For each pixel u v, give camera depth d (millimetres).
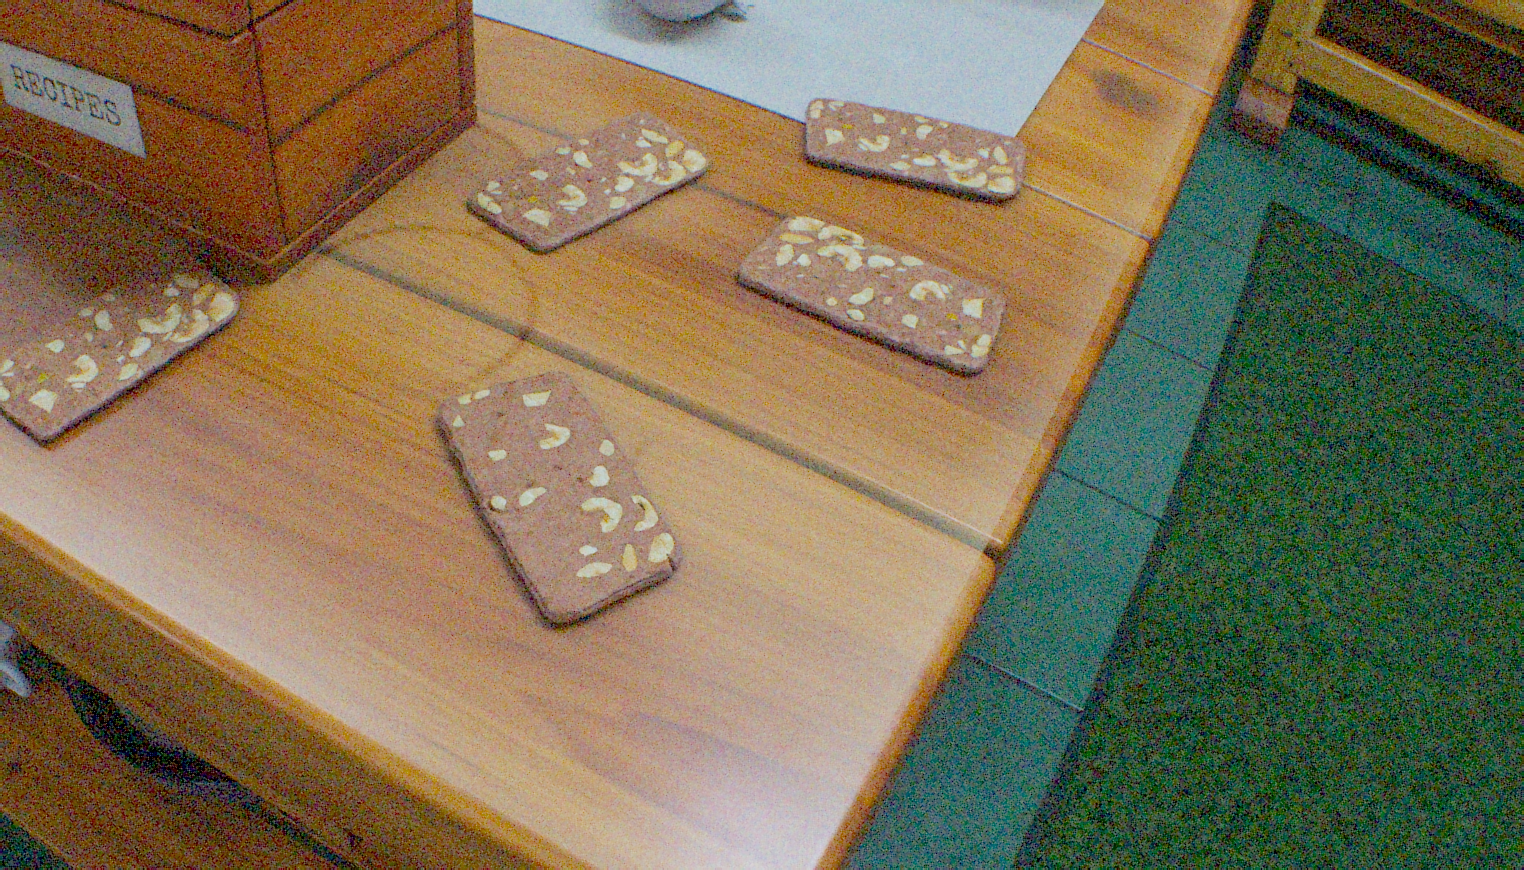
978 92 468
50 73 385
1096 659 1399
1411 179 2000
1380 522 1514
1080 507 1523
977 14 506
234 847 1035
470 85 433
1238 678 1377
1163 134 463
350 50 371
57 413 363
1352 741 1328
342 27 362
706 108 456
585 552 335
